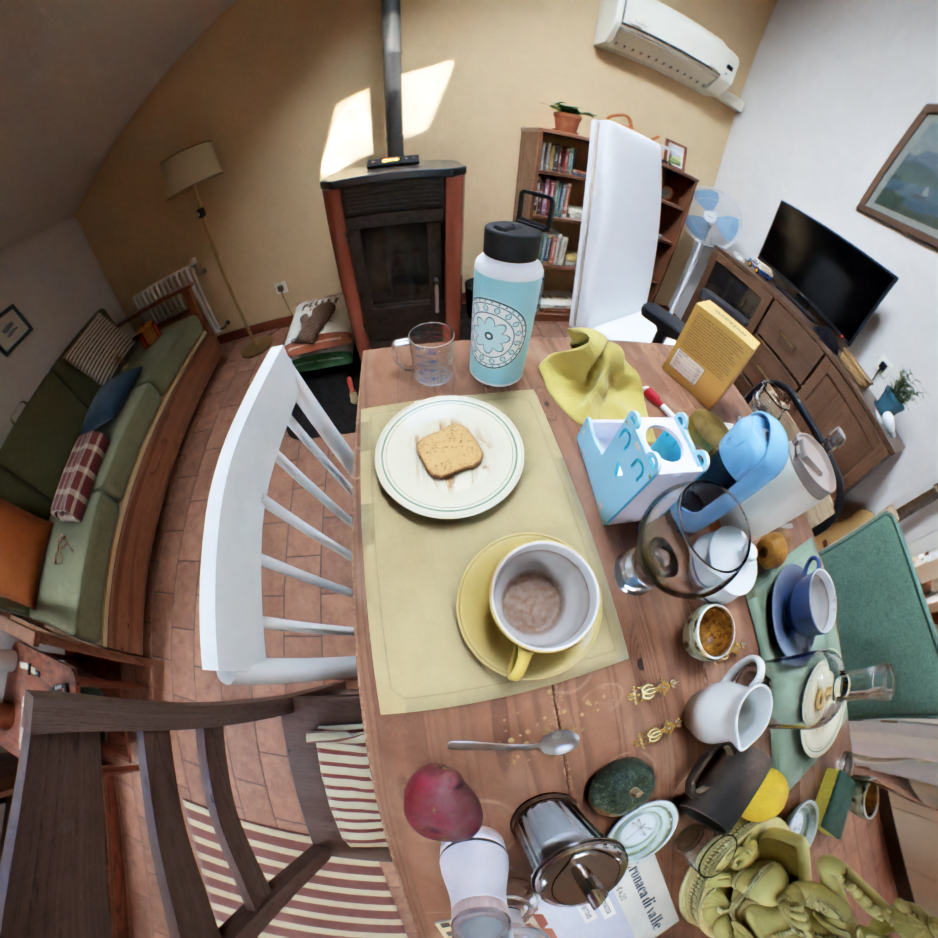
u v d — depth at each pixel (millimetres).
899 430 442
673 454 314
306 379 1556
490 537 358
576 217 1278
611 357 435
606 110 795
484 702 270
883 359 459
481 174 1227
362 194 756
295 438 1352
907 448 406
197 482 1222
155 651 799
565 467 409
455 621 309
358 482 394
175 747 595
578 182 1246
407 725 255
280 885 145
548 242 1421
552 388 488
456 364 512
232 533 243
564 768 230
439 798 174
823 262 550
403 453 401
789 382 882
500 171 1215
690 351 466
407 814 170
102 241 684
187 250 1127
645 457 276
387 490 364
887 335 402
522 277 327
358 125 860
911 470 391
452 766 234
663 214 1305
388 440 404
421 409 432
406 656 289
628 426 301
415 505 356
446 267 1059
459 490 376
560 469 407
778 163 514
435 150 1074
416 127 935
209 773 207
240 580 237
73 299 676
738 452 235
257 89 468
